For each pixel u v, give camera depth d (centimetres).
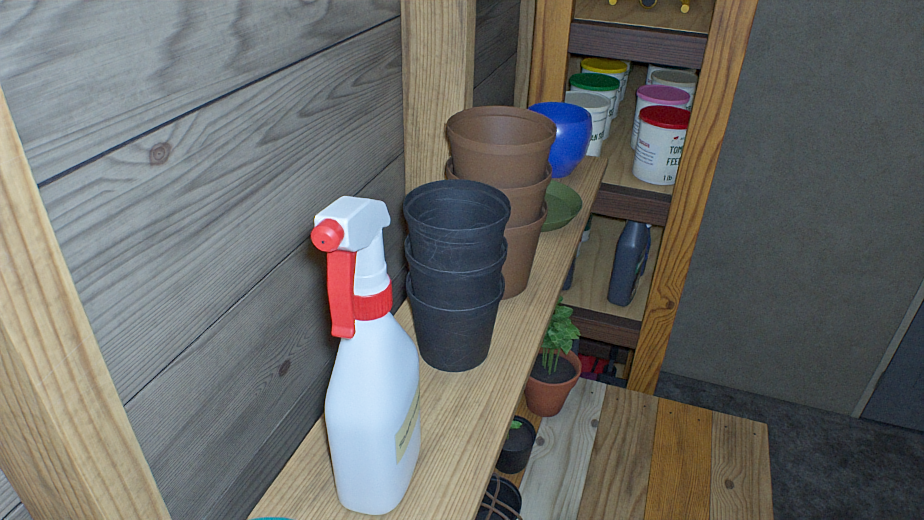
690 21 109.0
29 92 33.1
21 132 33.1
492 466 53.5
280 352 65.3
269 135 55.6
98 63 37.0
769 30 183.5
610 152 134.7
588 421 127.5
